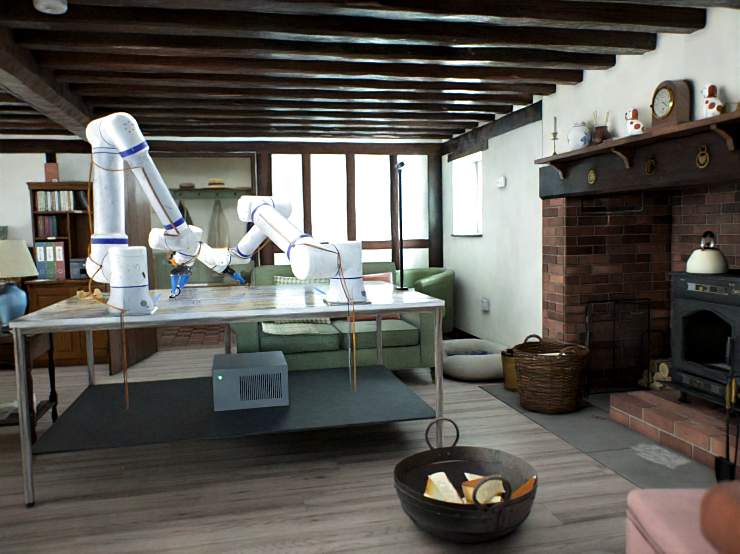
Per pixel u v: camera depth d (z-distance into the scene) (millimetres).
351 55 3228
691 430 2977
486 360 4550
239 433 2828
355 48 3223
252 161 6116
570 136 3764
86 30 2721
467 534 2109
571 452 3114
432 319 4449
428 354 4463
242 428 2899
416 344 4462
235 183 8456
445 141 6386
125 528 2411
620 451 3099
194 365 5382
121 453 3244
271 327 4437
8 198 5670
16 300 3460
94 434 2860
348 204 6350
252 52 3126
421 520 2182
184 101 4329
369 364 4380
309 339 4263
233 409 3210
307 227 6277
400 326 4476
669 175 3114
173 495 2707
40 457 3212
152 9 2676
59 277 5550
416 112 5034
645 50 3228
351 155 6319
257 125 5231
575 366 3683
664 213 4325
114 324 2636
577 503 2541
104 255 2747
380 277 4881
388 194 6439
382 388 3574
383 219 6447
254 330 4180
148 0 2381
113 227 2784
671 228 4354
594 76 3762
